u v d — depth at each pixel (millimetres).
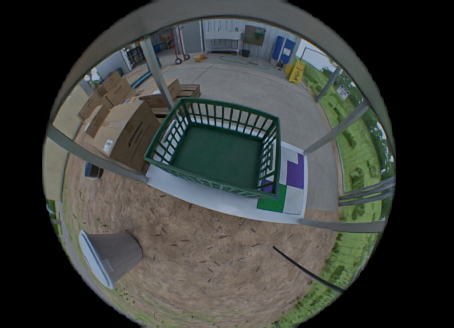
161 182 528
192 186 524
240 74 1289
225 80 1186
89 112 477
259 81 1226
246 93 1072
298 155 582
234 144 588
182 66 1522
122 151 398
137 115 425
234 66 1446
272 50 1531
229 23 887
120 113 411
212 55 1844
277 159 326
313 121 992
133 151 486
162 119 740
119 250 290
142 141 543
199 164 549
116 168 286
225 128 582
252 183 518
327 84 723
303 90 1330
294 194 501
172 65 1639
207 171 538
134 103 427
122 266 214
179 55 2167
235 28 1005
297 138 870
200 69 1376
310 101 1192
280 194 504
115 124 379
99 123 409
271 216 472
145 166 609
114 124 380
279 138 344
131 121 399
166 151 456
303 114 1016
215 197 508
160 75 327
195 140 596
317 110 1117
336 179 719
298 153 587
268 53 1722
